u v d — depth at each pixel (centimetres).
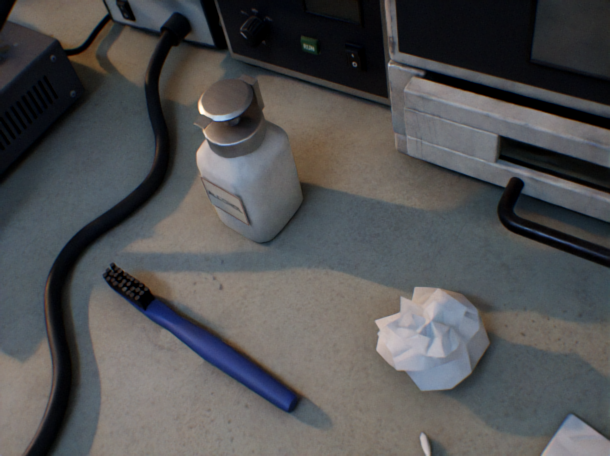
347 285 43.9
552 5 33.1
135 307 45.6
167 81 60.3
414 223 45.8
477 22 36.4
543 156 43.5
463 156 42.4
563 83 36.1
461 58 38.8
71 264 49.1
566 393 37.0
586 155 36.7
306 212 48.2
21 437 41.9
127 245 49.7
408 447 37.0
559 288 40.9
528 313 40.3
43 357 45.2
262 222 45.4
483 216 45.1
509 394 37.6
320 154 51.4
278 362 41.6
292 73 55.5
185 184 52.2
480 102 39.2
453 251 43.9
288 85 56.8
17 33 58.0
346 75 51.8
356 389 39.5
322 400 39.6
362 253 45.2
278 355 41.9
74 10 70.5
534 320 40.0
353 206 47.7
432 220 45.7
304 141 52.5
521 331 39.7
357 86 52.0
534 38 35.1
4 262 51.1
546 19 33.9
